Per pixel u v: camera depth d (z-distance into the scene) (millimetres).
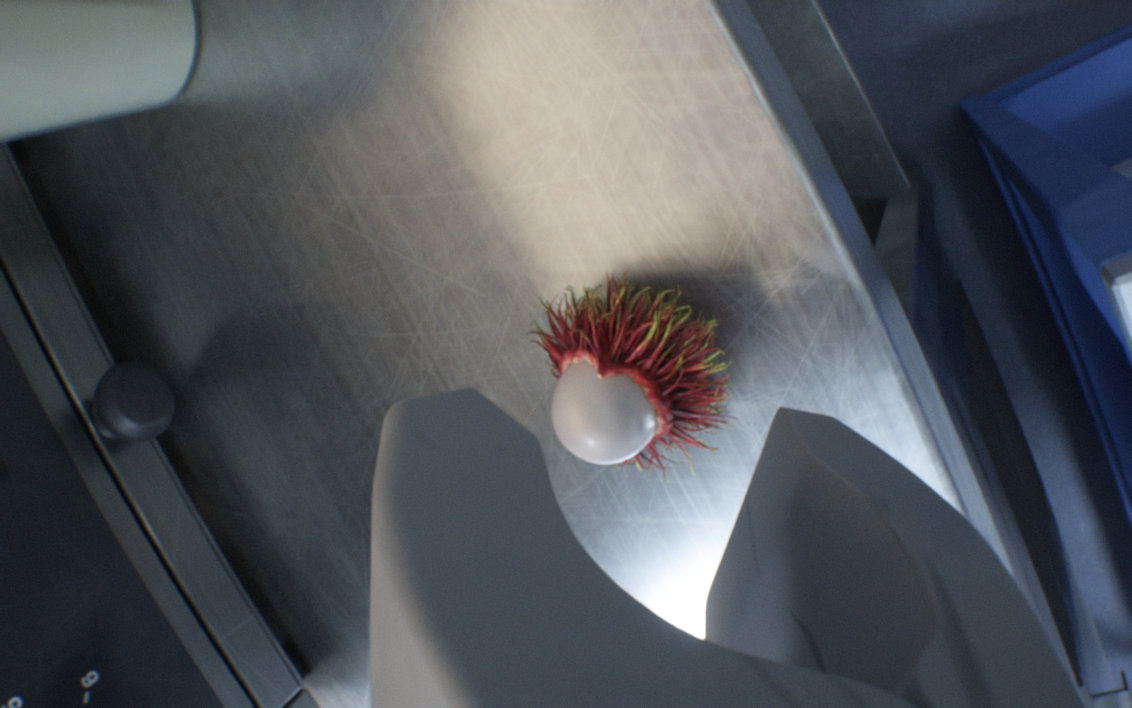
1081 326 815
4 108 207
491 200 235
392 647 92
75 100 231
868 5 928
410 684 86
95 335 328
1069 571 822
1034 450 1024
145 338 341
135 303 336
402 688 90
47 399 301
